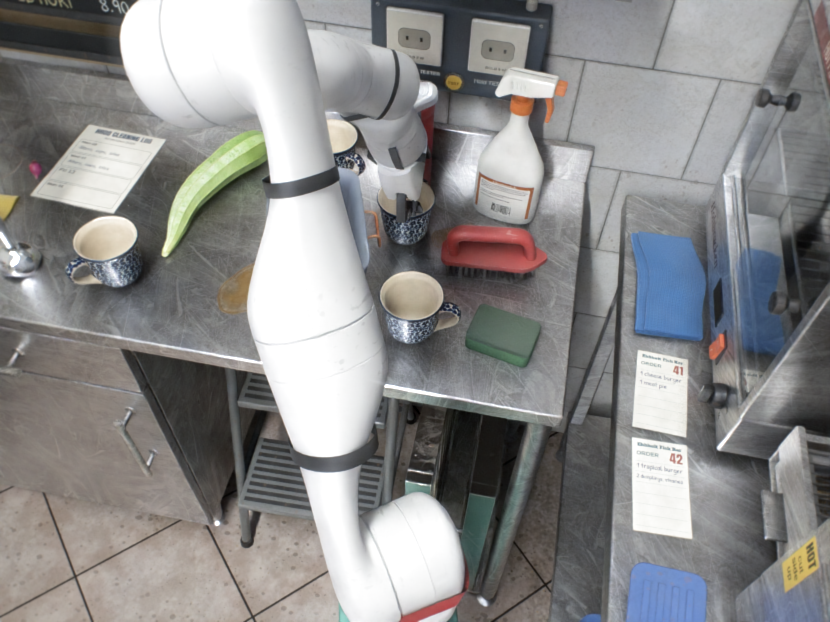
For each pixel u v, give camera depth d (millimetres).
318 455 552
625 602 877
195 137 1345
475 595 1760
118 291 1127
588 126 1243
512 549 1830
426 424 1342
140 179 1274
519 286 1163
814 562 689
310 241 501
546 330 1114
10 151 1304
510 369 1069
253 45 452
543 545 1839
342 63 642
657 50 1116
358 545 578
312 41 625
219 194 1260
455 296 1146
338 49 641
